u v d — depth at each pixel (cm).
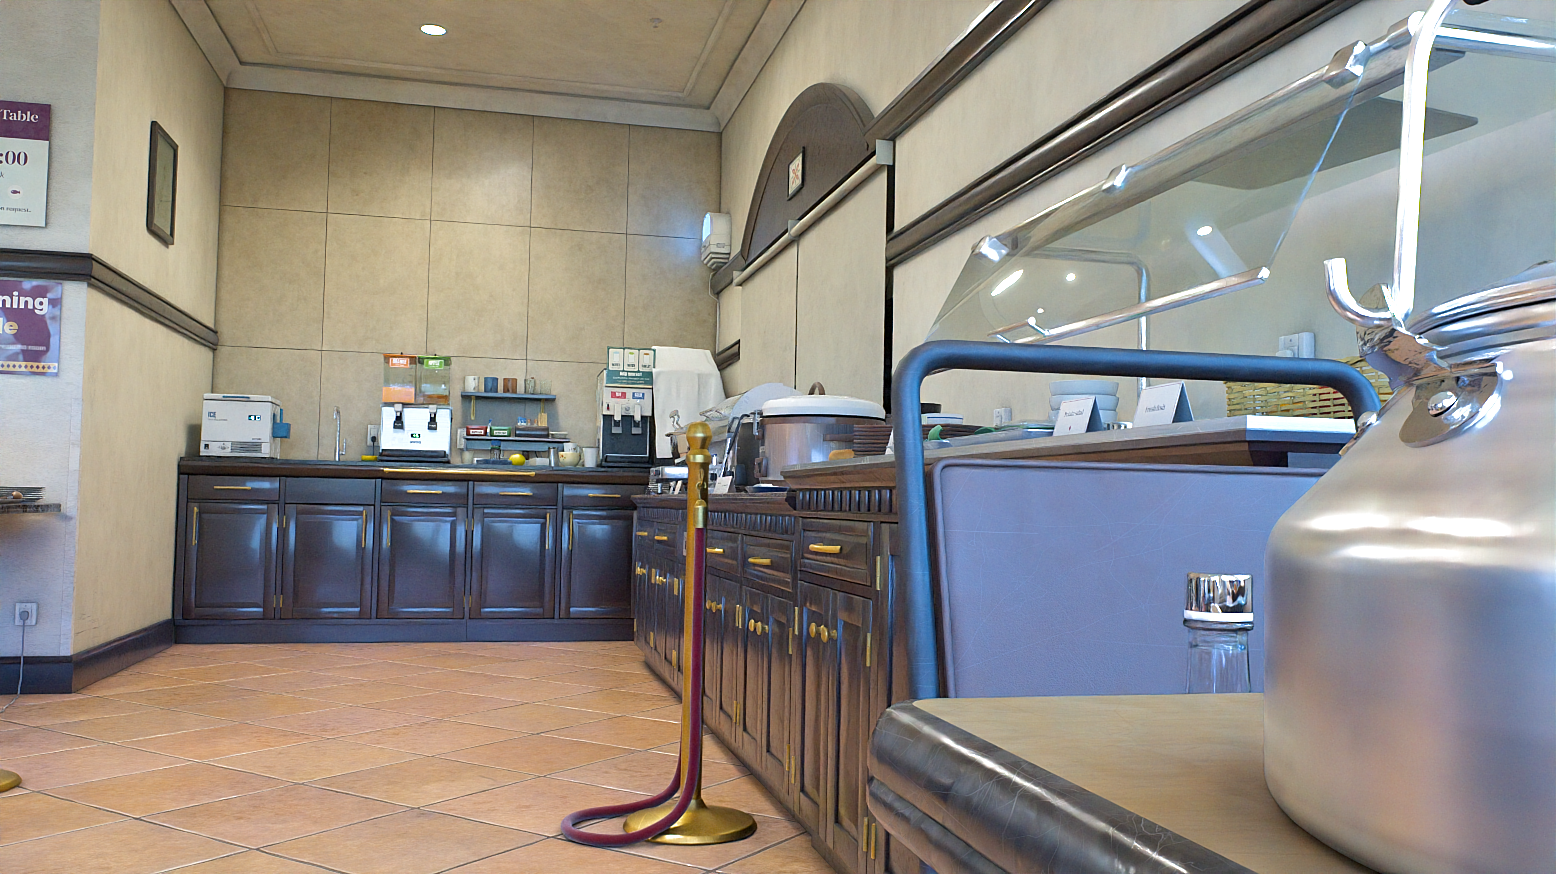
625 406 688.7
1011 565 74.2
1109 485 77.2
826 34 531.1
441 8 616.1
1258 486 79.6
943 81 379.4
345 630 648.3
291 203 711.6
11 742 376.9
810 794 265.4
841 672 243.6
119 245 518.1
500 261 738.1
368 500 647.6
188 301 638.0
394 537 650.3
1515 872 15.7
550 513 669.4
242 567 632.0
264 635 638.9
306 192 713.8
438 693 487.1
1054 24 311.9
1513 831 15.7
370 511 647.6
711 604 387.4
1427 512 17.6
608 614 674.6
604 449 695.0
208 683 502.1
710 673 394.6
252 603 632.5
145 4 544.7
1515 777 15.7
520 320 739.5
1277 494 79.7
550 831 288.2
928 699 34.2
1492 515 16.5
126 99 521.4
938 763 28.6
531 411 738.8
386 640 652.9
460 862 262.4
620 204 756.6
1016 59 334.3
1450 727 16.6
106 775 336.0
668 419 687.0
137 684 494.7
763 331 628.2
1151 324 261.5
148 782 328.8
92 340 487.0
